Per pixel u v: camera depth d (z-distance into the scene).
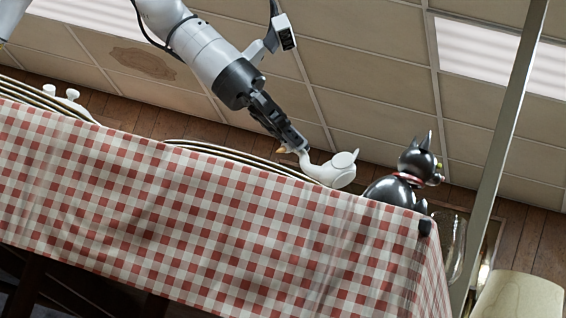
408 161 1.288
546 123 5.393
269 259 1.101
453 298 3.788
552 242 6.573
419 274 1.092
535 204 6.630
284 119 1.999
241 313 1.086
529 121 5.438
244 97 2.035
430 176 1.292
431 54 5.054
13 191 1.157
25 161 1.166
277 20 2.046
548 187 6.267
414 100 5.660
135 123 7.134
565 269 6.518
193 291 1.100
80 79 7.145
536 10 4.035
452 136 5.979
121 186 1.145
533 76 4.900
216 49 2.052
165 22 2.105
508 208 6.666
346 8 4.885
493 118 5.551
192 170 1.140
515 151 5.891
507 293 3.970
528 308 3.934
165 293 1.106
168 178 1.141
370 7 4.799
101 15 5.887
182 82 6.551
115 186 1.145
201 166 1.140
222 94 2.044
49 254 1.131
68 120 1.174
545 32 4.495
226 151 1.231
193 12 5.481
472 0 4.439
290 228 1.109
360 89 5.754
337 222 1.105
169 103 7.025
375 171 6.839
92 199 1.144
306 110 6.326
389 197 1.267
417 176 1.287
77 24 6.138
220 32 5.619
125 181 1.146
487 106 5.429
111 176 1.149
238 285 1.096
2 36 2.197
